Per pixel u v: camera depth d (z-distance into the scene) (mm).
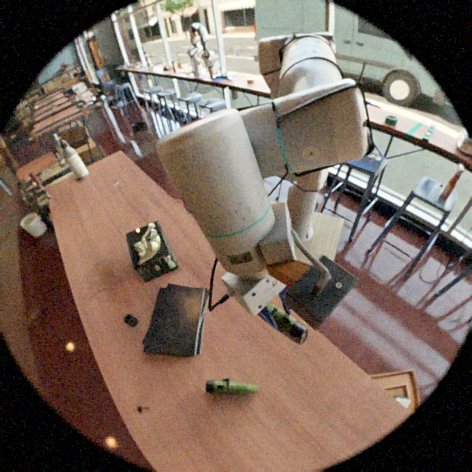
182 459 482
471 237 1847
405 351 1458
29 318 1925
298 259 987
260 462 467
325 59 296
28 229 2587
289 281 251
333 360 614
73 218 1175
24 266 2390
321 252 999
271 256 267
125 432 1296
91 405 1416
